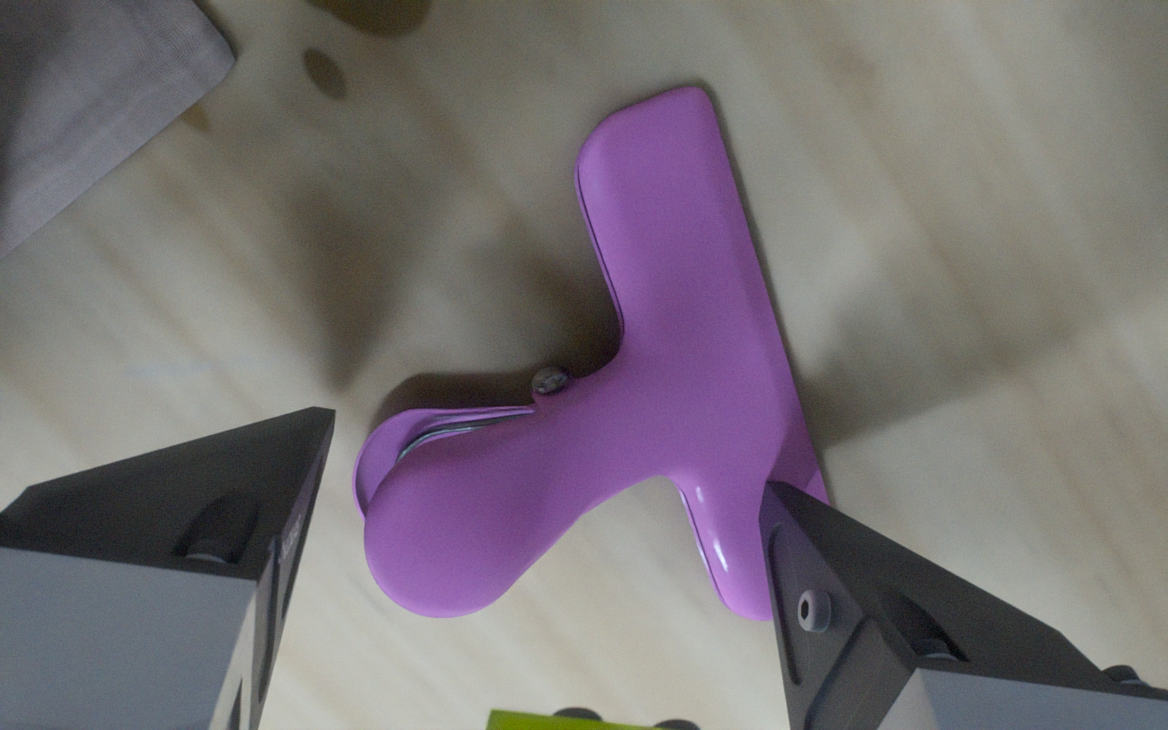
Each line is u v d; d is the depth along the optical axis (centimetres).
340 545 18.6
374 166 16.7
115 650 9.8
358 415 17.9
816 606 14.6
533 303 17.6
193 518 12.3
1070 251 18.2
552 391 16.8
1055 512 19.8
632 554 19.2
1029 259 18.2
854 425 18.8
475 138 16.7
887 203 17.6
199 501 12.8
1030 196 17.8
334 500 18.4
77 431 17.6
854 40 16.7
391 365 17.7
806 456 18.6
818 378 18.5
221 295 17.1
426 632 19.3
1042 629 14.2
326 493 18.3
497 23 16.2
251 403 17.7
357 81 16.2
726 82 16.8
